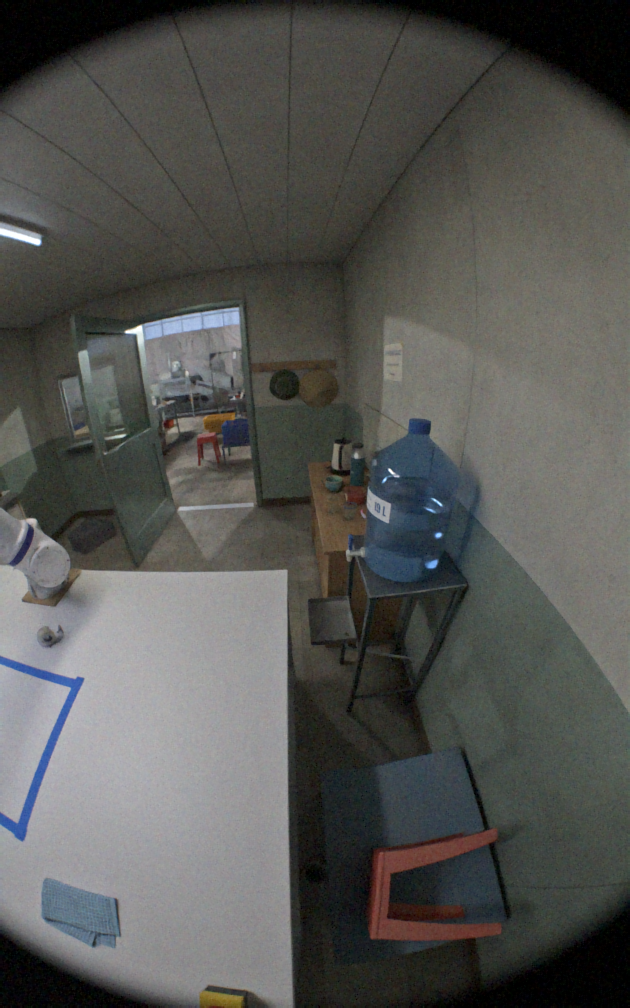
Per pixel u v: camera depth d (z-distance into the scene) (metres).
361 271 1.578
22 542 0.654
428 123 0.341
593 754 0.251
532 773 0.388
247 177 0.745
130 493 2.256
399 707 1.238
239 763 0.478
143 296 2.054
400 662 1.448
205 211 1.000
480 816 0.466
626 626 0.272
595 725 0.276
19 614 0.793
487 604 0.722
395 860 0.319
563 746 0.334
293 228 1.335
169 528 2.864
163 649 0.746
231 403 5.764
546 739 0.389
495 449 0.668
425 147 0.464
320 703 1.304
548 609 0.479
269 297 2.174
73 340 1.387
